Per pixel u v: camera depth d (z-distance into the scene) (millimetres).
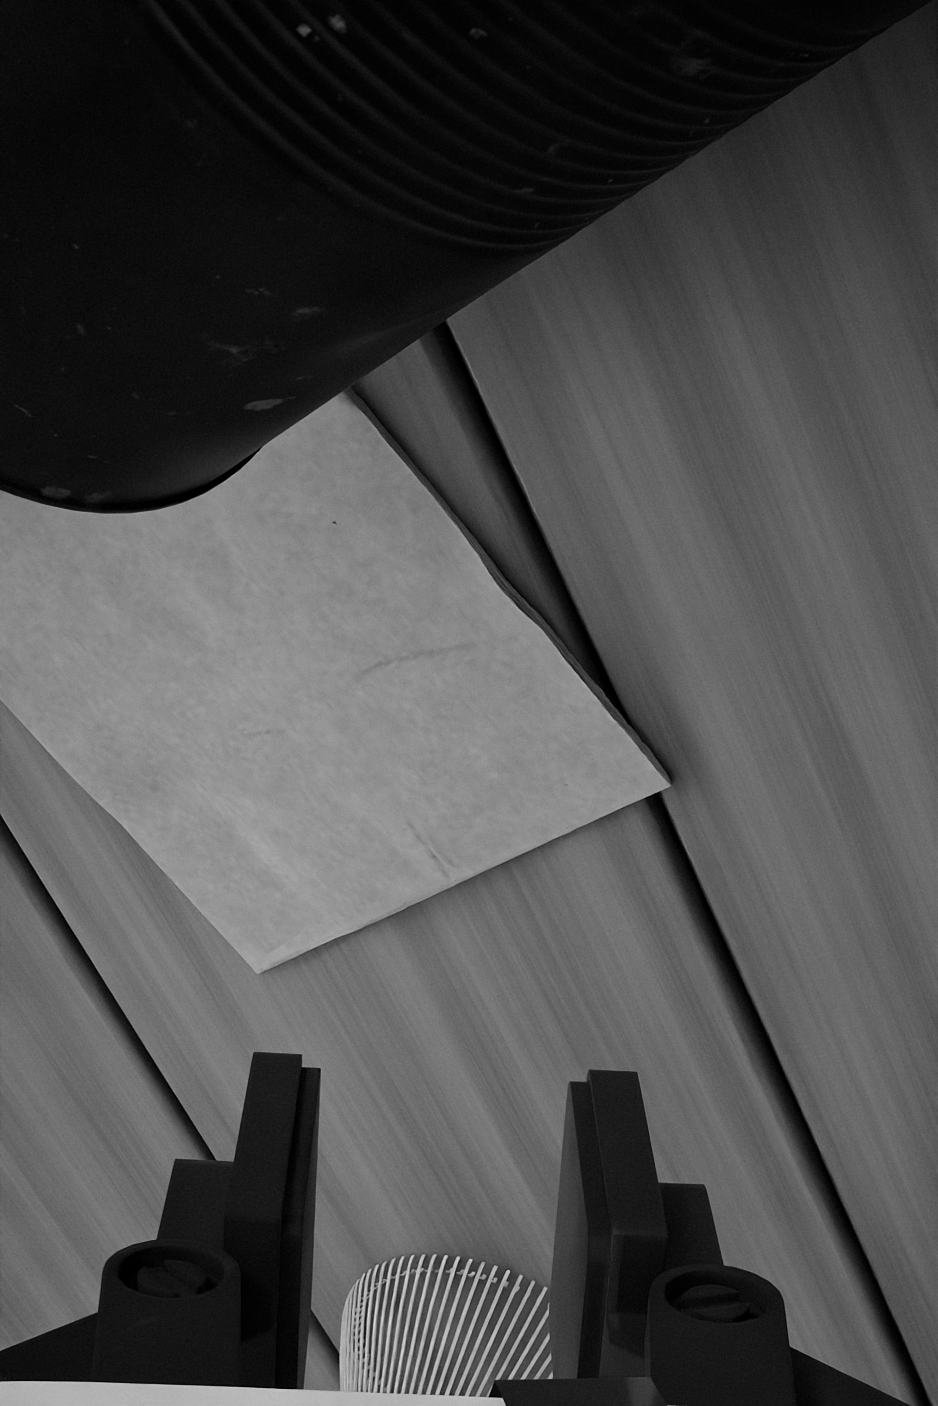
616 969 468
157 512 429
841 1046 459
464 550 410
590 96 253
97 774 482
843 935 440
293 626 435
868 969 443
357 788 457
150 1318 198
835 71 331
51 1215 600
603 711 422
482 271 290
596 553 403
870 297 353
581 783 436
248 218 269
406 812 457
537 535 409
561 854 452
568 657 418
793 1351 213
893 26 324
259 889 489
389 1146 531
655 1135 496
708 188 351
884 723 405
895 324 354
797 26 249
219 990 516
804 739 413
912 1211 483
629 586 405
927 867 422
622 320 371
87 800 491
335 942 492
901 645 393
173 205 268
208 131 259
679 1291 214
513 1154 517
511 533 407
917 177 337
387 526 412
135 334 288
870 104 333
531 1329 557
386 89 251
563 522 401
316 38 247
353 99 253
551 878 458
